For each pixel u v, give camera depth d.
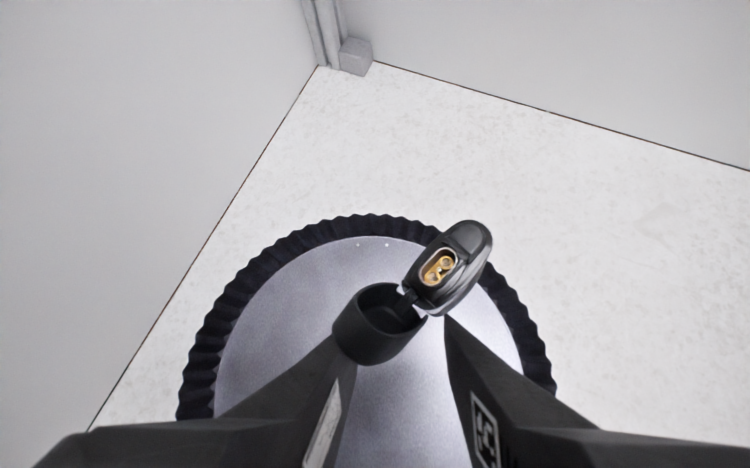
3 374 0.188
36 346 0.200
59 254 0.193
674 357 0.259
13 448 0.210
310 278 0.294
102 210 0.207
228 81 0.266
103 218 0.210
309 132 0.351
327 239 0.302
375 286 0.106
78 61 0.168
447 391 0.257
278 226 0.315
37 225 0.177
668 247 0.290
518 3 0.264
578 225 0.301
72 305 0.212
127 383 0.272
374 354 0.087
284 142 0.348
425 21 0.311
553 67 0.300
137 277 0.252
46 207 0.178
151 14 0.192
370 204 0.318
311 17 0.325
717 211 0.300
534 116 0.345
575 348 0.265
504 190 0.317
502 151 0.332
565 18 0.259
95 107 0.183
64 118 0.171
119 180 0.211
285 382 0.078
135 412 0.264
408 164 0.332
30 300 0.187
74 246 0.199
